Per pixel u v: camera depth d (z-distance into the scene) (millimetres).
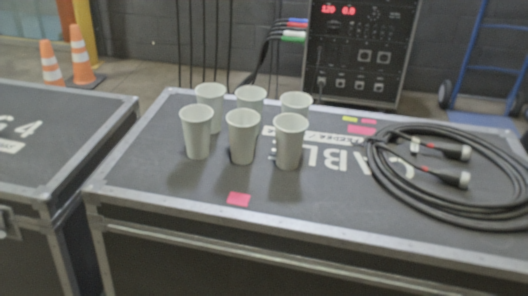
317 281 1017
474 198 1044
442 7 2881
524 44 2875
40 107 1513
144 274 1169
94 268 1426
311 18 2586
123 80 3315
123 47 3643
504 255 894
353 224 965
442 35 2971
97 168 1356
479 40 2930
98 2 3484
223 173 1115
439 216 969
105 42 3661
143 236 1086
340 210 1003
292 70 3375
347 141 1248
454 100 2911
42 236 1194
